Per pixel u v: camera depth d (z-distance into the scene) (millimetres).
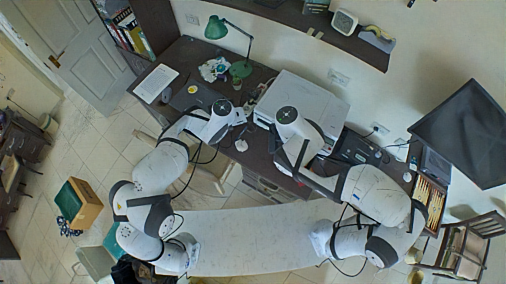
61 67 1163
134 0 912
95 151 1818
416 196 1128
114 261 1375
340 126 948
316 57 1026
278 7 729
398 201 355
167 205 473
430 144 728
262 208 1056
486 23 313
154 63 1317
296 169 551
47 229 1404
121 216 436
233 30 1181
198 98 1160
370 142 1260
